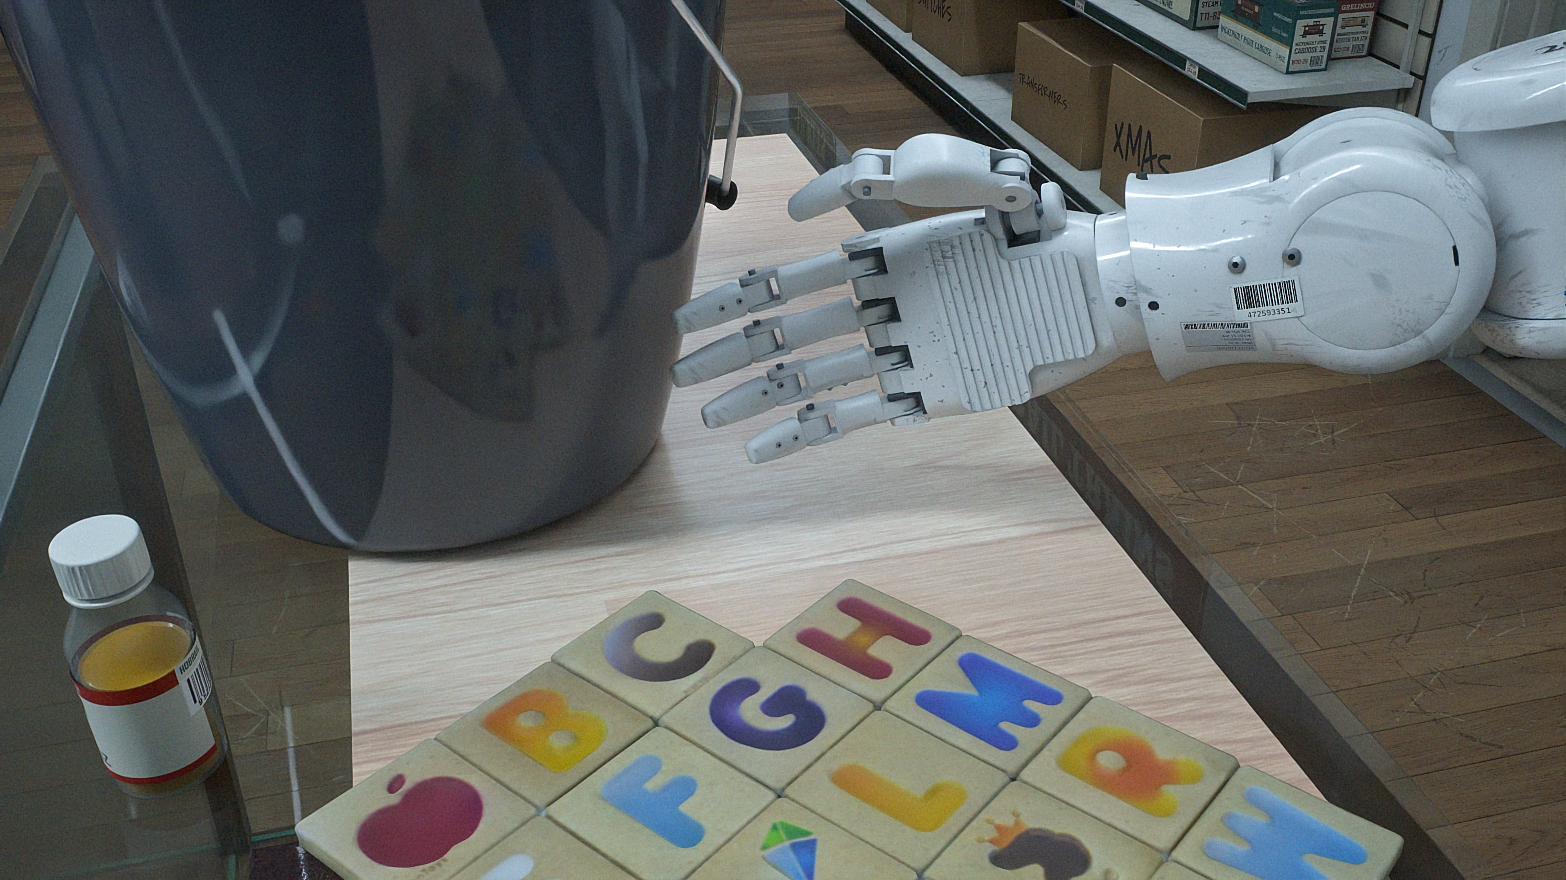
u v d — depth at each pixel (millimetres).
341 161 487
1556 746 1900
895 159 536
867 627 562
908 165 529
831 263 586
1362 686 2002
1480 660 2047
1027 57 3538
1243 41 2831
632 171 544
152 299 545
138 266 537
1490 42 2513
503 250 524
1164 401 2686
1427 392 2710
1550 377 2758
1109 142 3190
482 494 590
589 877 452
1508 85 471
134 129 491
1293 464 2495
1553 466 2486
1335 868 455
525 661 554
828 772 492
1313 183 486
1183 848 462
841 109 4140
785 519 636
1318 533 2319
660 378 633
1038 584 595
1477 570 2230
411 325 529
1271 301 502
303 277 513
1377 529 2327
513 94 493
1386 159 478
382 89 475
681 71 547
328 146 483
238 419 567
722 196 697
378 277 515
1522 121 468
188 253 517
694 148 581
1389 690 1994
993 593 590
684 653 547
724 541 622
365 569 606
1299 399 2690
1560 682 2006
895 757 497
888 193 540
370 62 469
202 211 503
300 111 476
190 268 522
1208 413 2647
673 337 630
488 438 571
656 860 457
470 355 544
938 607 582
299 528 604
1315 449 2537
